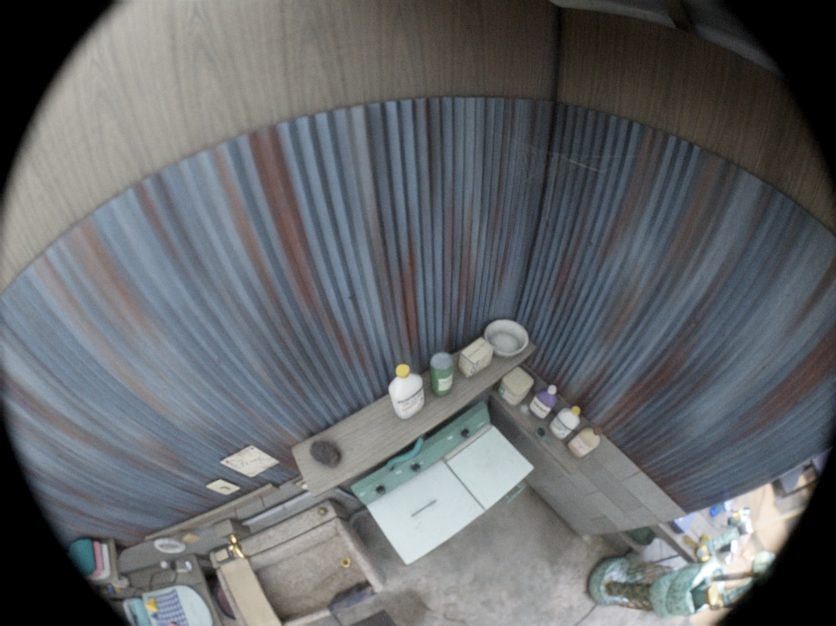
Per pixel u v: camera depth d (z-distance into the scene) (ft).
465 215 2.236
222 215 1.173
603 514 3.707
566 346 3.303
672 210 1.574
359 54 1.076
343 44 0.997
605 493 3.511
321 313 1.939
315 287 1.769
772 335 1.051
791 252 0.775
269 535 3.474
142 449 1.417
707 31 0.632
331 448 2.484
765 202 0.866
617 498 3.269
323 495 3.922
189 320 1.312
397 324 2.521
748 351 1.275
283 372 2.006
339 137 1.315
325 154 1.328
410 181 1.745
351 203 1.606
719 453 1.619
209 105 0.836
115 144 0.624
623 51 1.210
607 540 4.463
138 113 0.627
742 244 1.140
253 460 2.331
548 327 3.469
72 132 0.420
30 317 0.524
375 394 2.998
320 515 3.859
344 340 2.246
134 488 1.472
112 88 0.464
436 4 1.037
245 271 1.431
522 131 2.010
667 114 1.247
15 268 0.393
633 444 2.785
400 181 1.689
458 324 3.181
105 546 1.206
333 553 3.842
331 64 1.042
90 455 1.059
